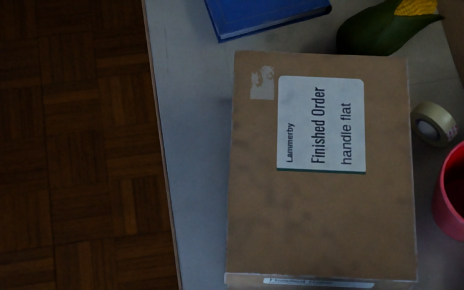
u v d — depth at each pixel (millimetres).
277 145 842
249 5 994
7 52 1845
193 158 941
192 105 967
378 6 959
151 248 1679
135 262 1667
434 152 949
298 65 877
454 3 1025
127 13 1889
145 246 1680
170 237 1688
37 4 1894
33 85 1815
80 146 1762
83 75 1826
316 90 866
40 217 1701
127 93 1811
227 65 988
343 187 825
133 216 1704
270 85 867
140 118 1789
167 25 1007
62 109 1794
